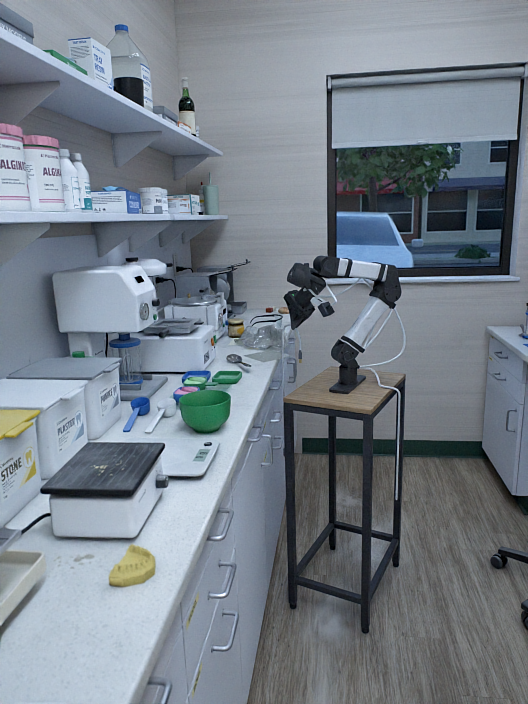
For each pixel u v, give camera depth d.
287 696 1.609
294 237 2.963
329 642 1.809
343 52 2.707
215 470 1.088
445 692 1.606
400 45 2.668
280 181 2.899
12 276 1.376
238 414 1.398
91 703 0.567
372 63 2.703
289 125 2.824
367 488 1.704
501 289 2.894
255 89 2.801
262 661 1.740
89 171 1.819
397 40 2.664
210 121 2.868
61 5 1.635
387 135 2.834
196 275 2.484
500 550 2.133
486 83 2.721
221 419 1.260
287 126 2.826
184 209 2.346
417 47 2.660
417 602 1.982
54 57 1.139
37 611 0.705
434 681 1.645
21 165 1.109
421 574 2.136
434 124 2.793
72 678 0.599
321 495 2.769
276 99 2.800
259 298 3.072
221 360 1.945
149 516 0.925
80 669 0.611
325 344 3.090
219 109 2.848
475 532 2.405
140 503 0.866
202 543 0.870
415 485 2.840
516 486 2.509
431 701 1.577
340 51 2.708
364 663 1.719
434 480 2.887
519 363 2.408
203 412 1.235
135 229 1.827
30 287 1.457
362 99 2.808
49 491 0.830
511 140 2.791
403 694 1.603
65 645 0.646
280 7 2.693
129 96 1.668
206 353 1.815
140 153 2.287
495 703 1.564
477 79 2.723
